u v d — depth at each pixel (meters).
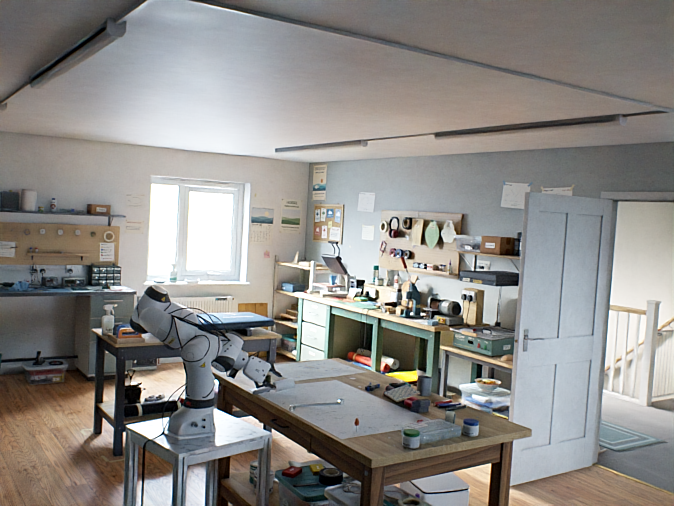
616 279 8.439
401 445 2.809
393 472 2.791
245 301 8.336
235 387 3.632
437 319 5.920
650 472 5.135
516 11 2.038
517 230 5.841
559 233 4.796
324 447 3.023
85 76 3.507
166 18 2.332
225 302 8.092
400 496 3.197
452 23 2.202
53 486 4.281
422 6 2.043
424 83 3.204
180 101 4.180
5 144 6.756
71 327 7.240
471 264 6.287
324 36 2.456
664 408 7.040
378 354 6.426
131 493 2.891
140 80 3.538
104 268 7.199
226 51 2.777
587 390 5.110
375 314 6.375
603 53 2.463
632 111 3.620
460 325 5.880
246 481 3.912
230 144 6.812
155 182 7.766
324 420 3.087
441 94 3.459
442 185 6.625
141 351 4.905
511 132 4.359
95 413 5.285
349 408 3.302
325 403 3.294
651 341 7.040
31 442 5.029
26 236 6.901
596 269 5.056
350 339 7.334
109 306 5.113
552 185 5.544
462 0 1.966
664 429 6.284
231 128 5.445
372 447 2.765
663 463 5.352
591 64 2.639
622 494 4.677
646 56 2.467
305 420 3.074
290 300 8.681
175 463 2.607
